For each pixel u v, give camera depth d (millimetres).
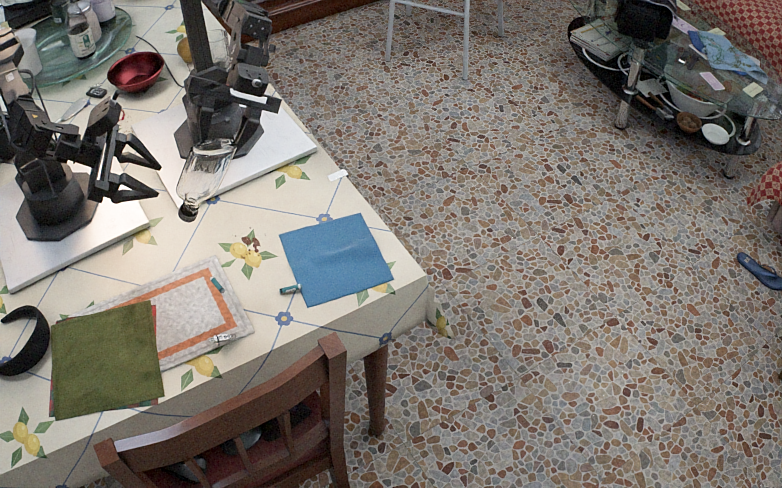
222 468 1342
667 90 2632
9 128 984
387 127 2760
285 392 983
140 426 1136
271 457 1224
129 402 1125
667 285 2216
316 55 3114
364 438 1880
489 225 2404
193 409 1186
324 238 1372
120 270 1323
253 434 1380
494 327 2122
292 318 1247
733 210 2447
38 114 965
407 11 3313
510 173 2578
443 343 2087
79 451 1090
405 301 1324
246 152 1511
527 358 2045
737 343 2047
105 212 1407
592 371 2007
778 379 1944
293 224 1400
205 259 1335
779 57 2665
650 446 1829
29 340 1146
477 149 2668
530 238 2362
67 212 1376
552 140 2706
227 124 1484
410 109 2836
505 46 3160
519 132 2737
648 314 2139
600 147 2680
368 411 1937
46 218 1359
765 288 2193
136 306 1257
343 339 1295
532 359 2042
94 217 1398
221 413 931
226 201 1445
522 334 2103
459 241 2357
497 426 1897
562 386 1977
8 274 1295
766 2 2789
